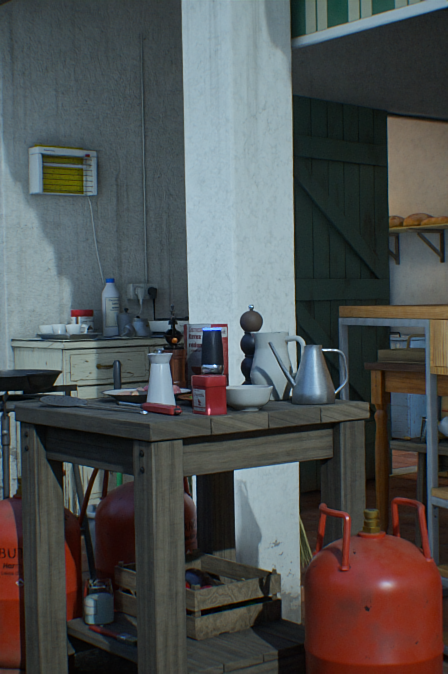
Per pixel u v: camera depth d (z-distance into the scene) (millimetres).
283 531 3614
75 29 5338
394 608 2433
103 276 5451
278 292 3587
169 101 5660
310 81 6203
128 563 3288
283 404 2819
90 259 5407
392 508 2660
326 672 2487
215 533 3225
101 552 3348
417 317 3331
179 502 2512
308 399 2791
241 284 3499
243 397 2645
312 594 2519
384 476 4717
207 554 3211
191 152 3626
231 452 2632
